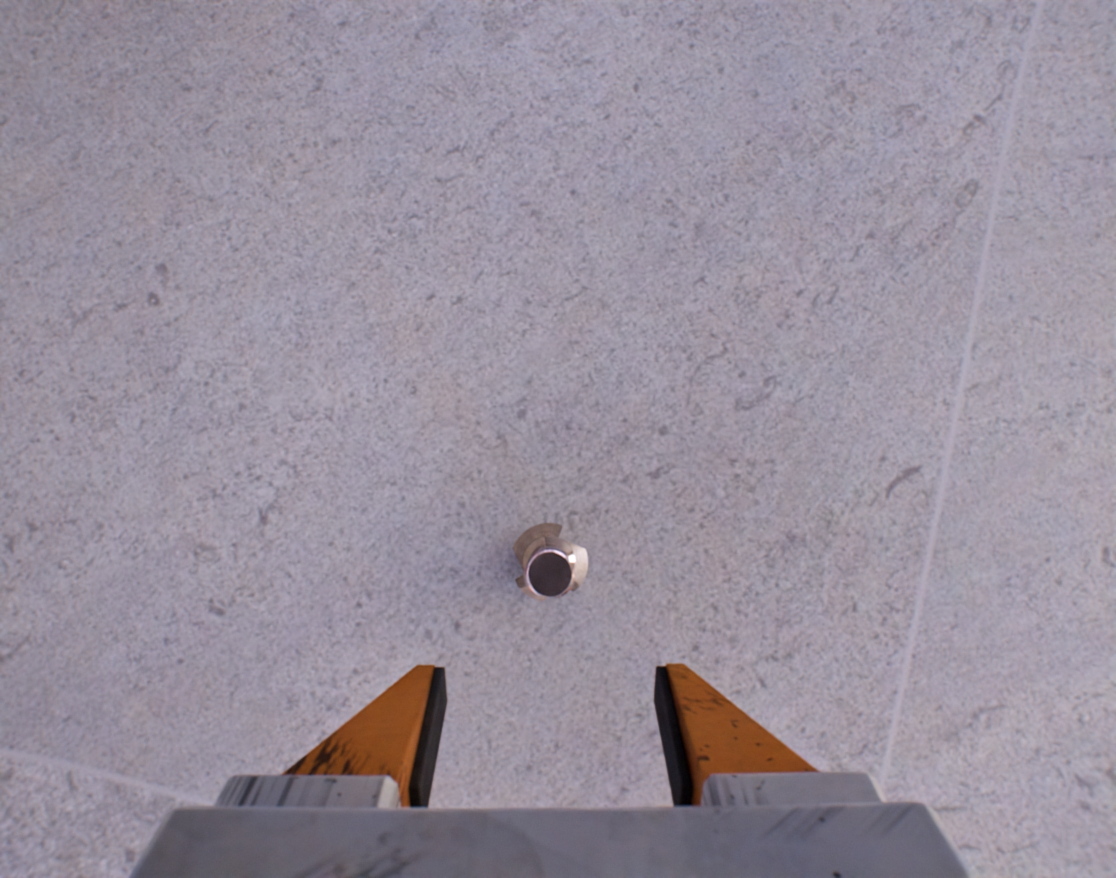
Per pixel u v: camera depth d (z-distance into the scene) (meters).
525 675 0.188
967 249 0.206
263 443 0.196
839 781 0.094
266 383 0.198
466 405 0.198
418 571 0.192
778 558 0.193
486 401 0.198
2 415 0.196
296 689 0.187
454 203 0.206
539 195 0.207
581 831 0.071
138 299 0.201
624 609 0.191
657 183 0.208
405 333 0.201
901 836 0.070
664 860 0.068
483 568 0.192
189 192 0.206
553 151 0.209
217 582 0.191
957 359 0.201
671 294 0.203
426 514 0.194
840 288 0.204
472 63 0.212
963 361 0.201
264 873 0.067
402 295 0.202
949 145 0.210
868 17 0.216
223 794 0.092
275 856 0.068
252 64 0.212
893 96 0.212
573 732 0.187
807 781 0.094
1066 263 0.206
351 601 0.191
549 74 0.212
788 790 0.093
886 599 0.192
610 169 0.208
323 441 0.196
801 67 0.213
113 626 0.189
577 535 0.194
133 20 0.213
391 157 0.208
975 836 0.184
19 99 0.209
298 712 0.186
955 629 0.191
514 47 0.213
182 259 0.203
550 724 0.187
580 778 0.185
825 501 0.196
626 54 0.213
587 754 0.186
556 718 0.187
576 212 0.206
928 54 0.214
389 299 0.202
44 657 0.188
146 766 0.184
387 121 0.209
